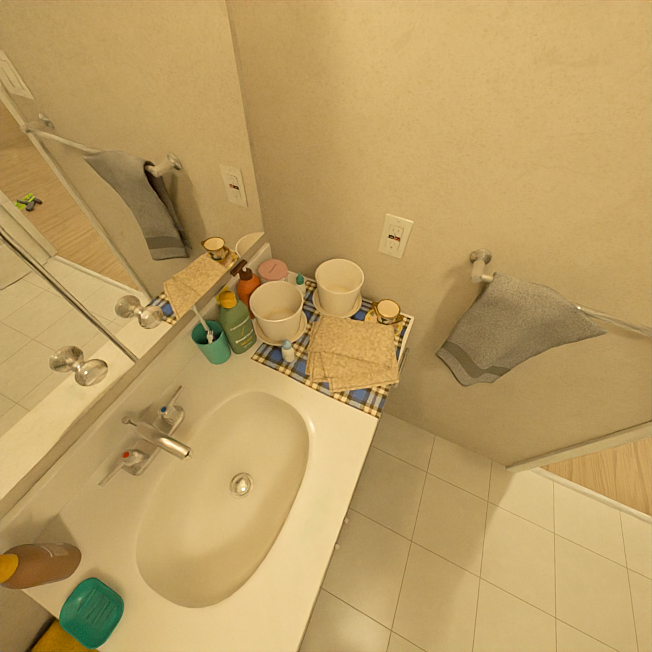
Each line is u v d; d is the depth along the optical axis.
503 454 1.366
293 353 0.746
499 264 0.667
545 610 1.144
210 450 0.733
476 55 0.435
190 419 0.669
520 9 0.386
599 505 1.374
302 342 0.809
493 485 1.398
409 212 0.665
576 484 1.421
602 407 0.868
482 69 0.443
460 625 1.105
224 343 0.710
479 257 0.654
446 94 0.483
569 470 1.459
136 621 0.474
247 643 0.466
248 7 0.507
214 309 0.770
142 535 0.554
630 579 1.217
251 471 0.736
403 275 0.811
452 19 0.418
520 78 0.433
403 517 1.300
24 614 0.589
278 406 0.751
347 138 0.601
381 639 1.071
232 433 0.775
